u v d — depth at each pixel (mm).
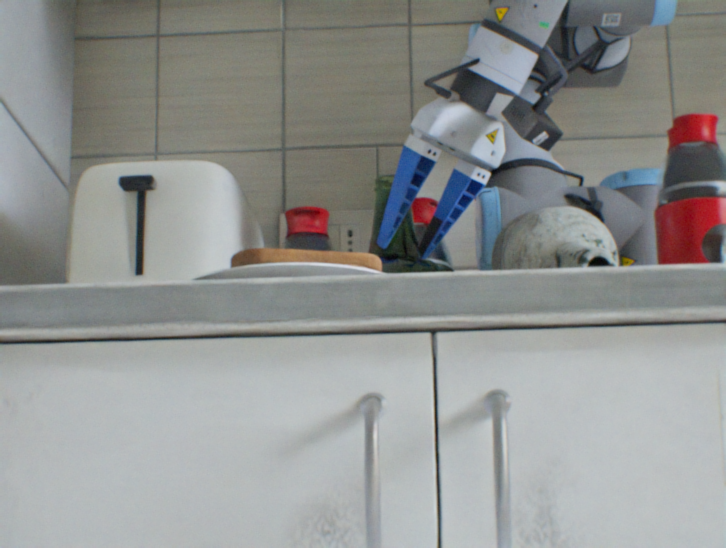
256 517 1188
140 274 1479
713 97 1868
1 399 1225
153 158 1893
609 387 1197
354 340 1220
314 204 1865
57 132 1804
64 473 1207
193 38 1931
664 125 1863
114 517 1195
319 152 1881
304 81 1907
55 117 1797
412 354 1214
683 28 1894
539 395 1199
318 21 1926
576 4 1574
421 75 1899
